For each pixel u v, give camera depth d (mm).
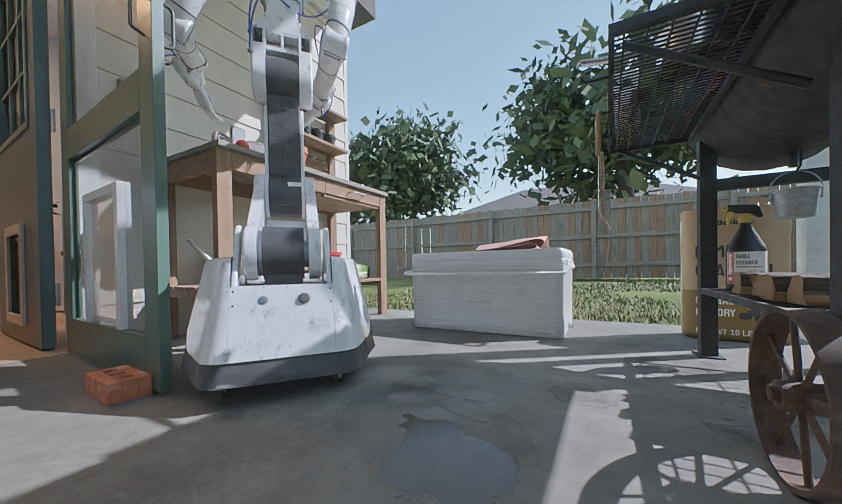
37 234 1425
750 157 1088
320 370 859
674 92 868
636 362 1129
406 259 10037
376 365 1145
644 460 566
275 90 1152
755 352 606
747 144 1012
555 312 1505
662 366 1080
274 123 1166
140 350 949
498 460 573
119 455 609
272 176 1167
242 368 799
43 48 1432
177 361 1239
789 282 742
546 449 605
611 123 1017
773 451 550
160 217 885
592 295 3522
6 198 1734
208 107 1550
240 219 2032
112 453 616
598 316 2098
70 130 1285
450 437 653
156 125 879
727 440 625
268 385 965
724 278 1399
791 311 480
